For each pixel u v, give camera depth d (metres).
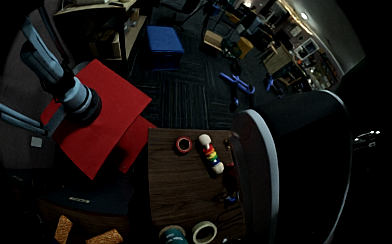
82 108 0.292
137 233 0.303
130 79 1.149
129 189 0.456
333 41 1.085
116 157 0.869
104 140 0.373
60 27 0.366
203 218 0.317
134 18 1.199
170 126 1.154
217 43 1.780
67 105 0.239
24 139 0.245
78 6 0.324
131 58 1.234
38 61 0.078
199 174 0.368
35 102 0.345
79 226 0.135
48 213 0.099
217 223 0.324
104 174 0.788
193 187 0.346
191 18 2.142
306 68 3.114
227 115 1.471
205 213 0.326
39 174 0.244
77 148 0.317
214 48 1.670
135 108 0.457
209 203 0.344
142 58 1.289
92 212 0.180
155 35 1.080
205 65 1.640
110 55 0.944
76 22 0.520
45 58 0.092
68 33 0.452
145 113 1.102
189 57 1.579
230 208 0.361
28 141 0.280
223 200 0.364
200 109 1.345
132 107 0.453
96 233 0.149
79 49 0.747
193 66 1.540
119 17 0.519
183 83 1.379
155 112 1.142
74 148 0.311
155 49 1.007
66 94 0.213
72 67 0.726
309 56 2.826
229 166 0.378
